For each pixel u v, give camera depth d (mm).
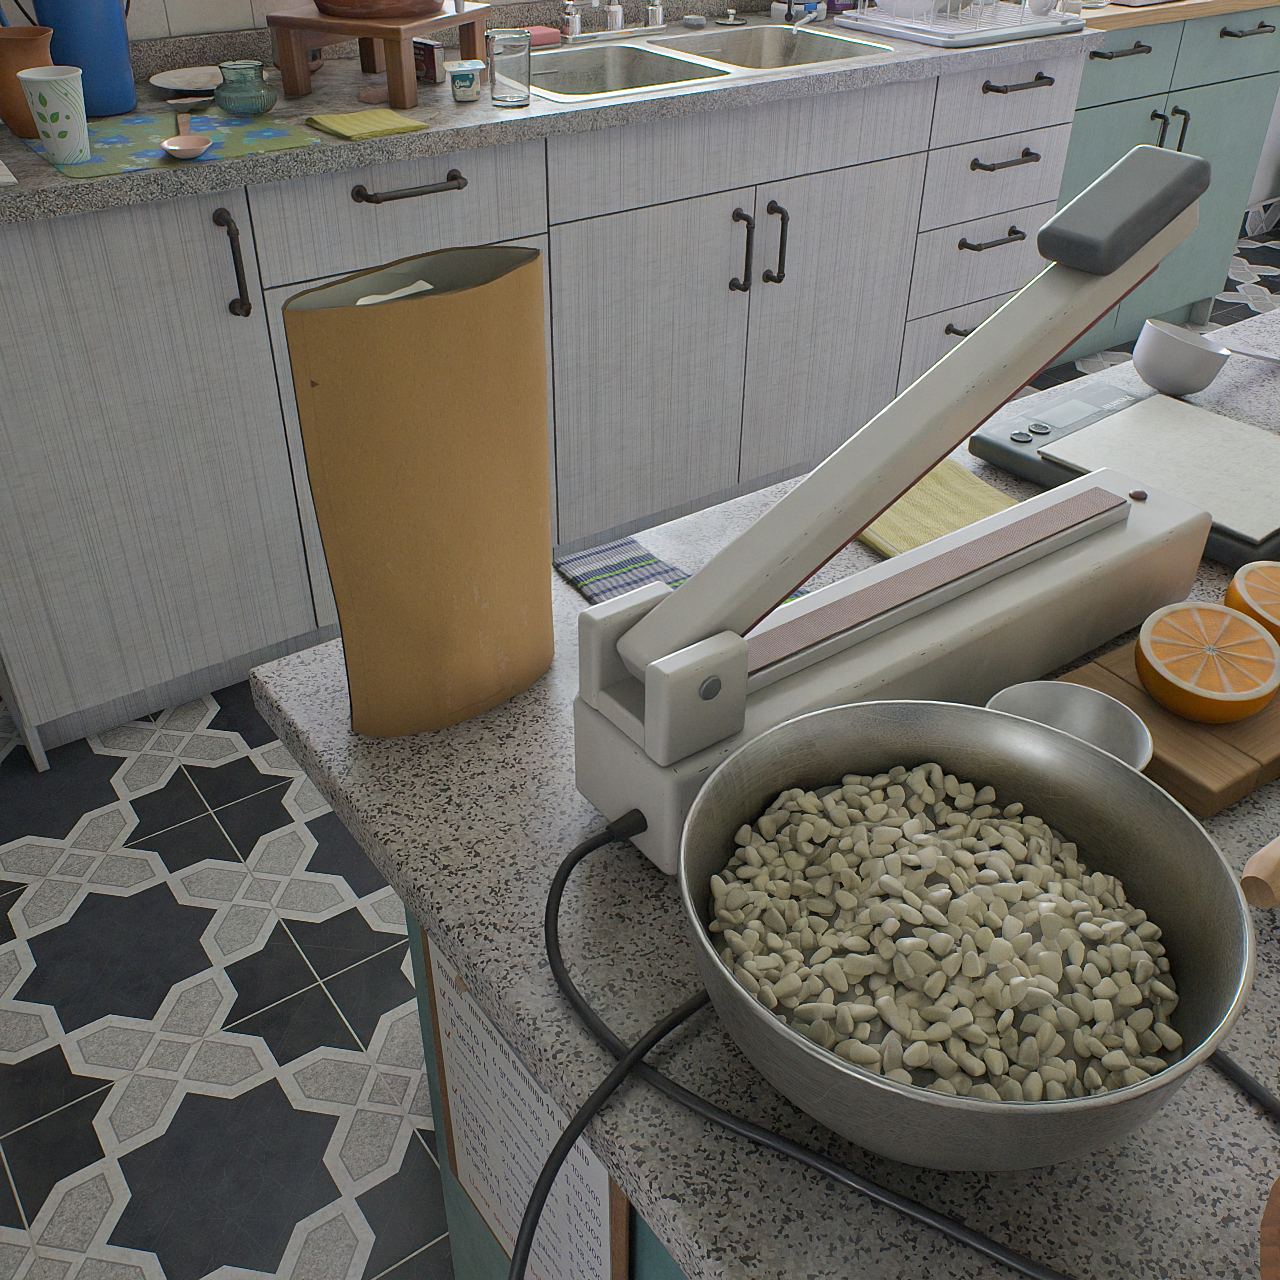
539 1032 531
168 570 1984
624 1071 504
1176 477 888
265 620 2131
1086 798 545
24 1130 1503
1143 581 746
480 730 698
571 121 1983
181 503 1944
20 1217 1413
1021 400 1069
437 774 667
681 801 569
